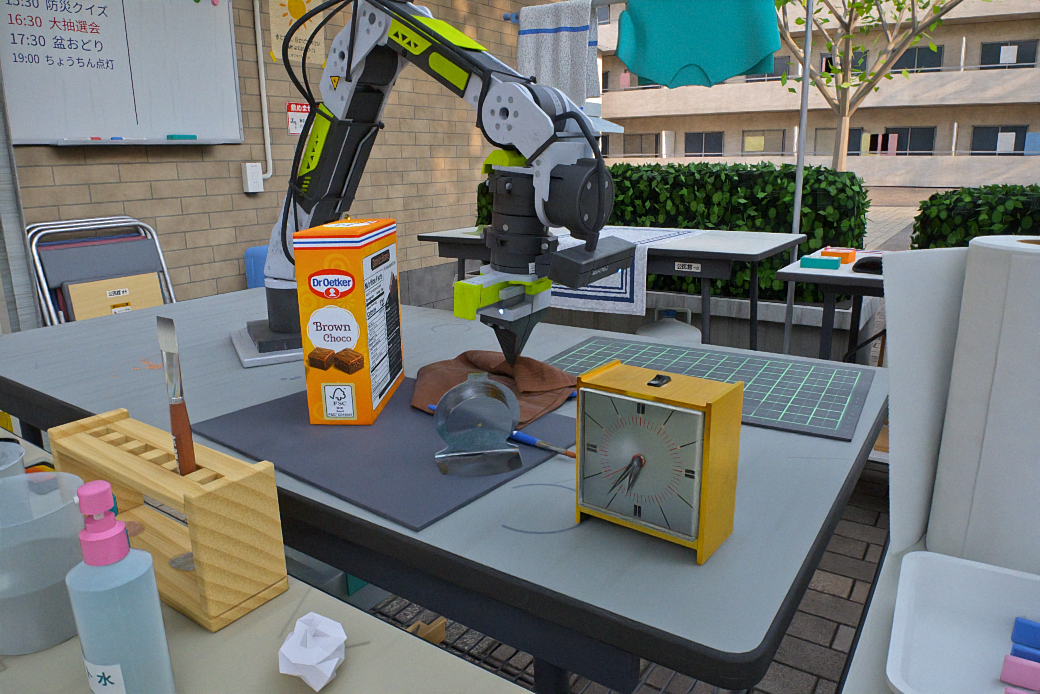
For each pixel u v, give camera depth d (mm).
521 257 682
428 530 475
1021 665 359
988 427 439
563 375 746
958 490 465
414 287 3923
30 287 2249
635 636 374
